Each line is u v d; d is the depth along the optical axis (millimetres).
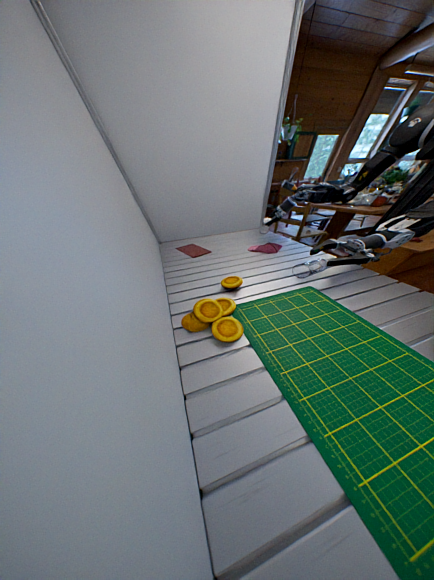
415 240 1233
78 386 85
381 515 148
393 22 2208
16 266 79
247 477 172
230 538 143
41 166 133
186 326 331
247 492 164
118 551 71
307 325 338
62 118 226
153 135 534
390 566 129
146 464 109
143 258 359
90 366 98
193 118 530
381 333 311
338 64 2580
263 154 680
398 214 539
